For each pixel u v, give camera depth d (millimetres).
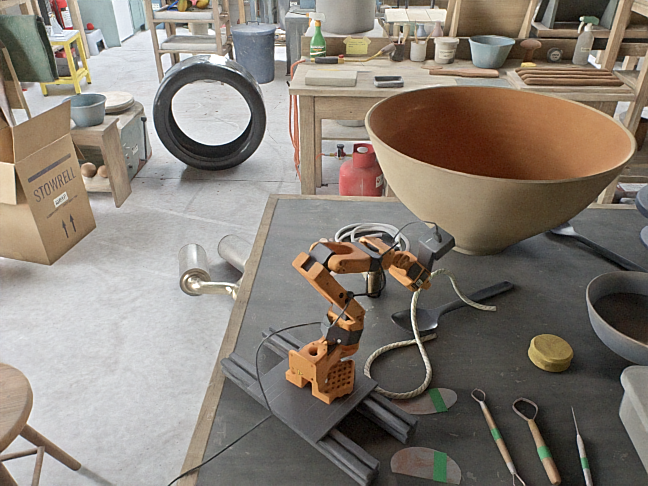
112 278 2385
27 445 1659
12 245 2459
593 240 1237
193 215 2854
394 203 1389
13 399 1224
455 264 1158
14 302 2245
